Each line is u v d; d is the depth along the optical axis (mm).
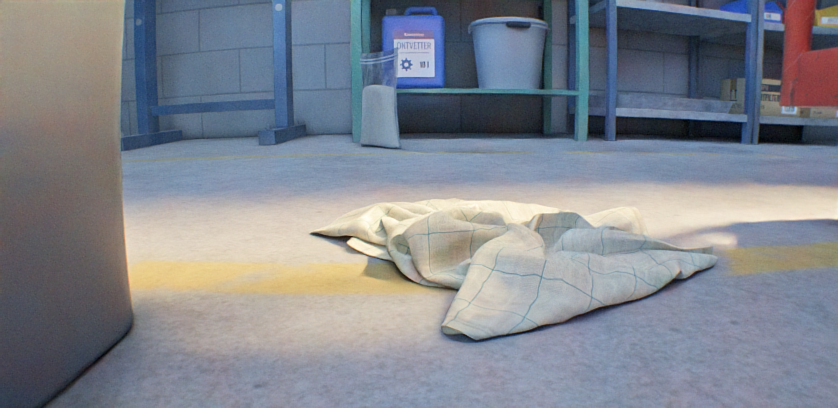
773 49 1974
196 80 1967
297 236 419
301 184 707
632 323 236
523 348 217
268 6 1912
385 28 1567
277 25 1620
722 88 1874
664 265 287
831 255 319
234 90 1981
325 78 1981
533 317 235
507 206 424
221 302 271
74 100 171
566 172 808
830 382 163
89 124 184
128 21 1900
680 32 1894
